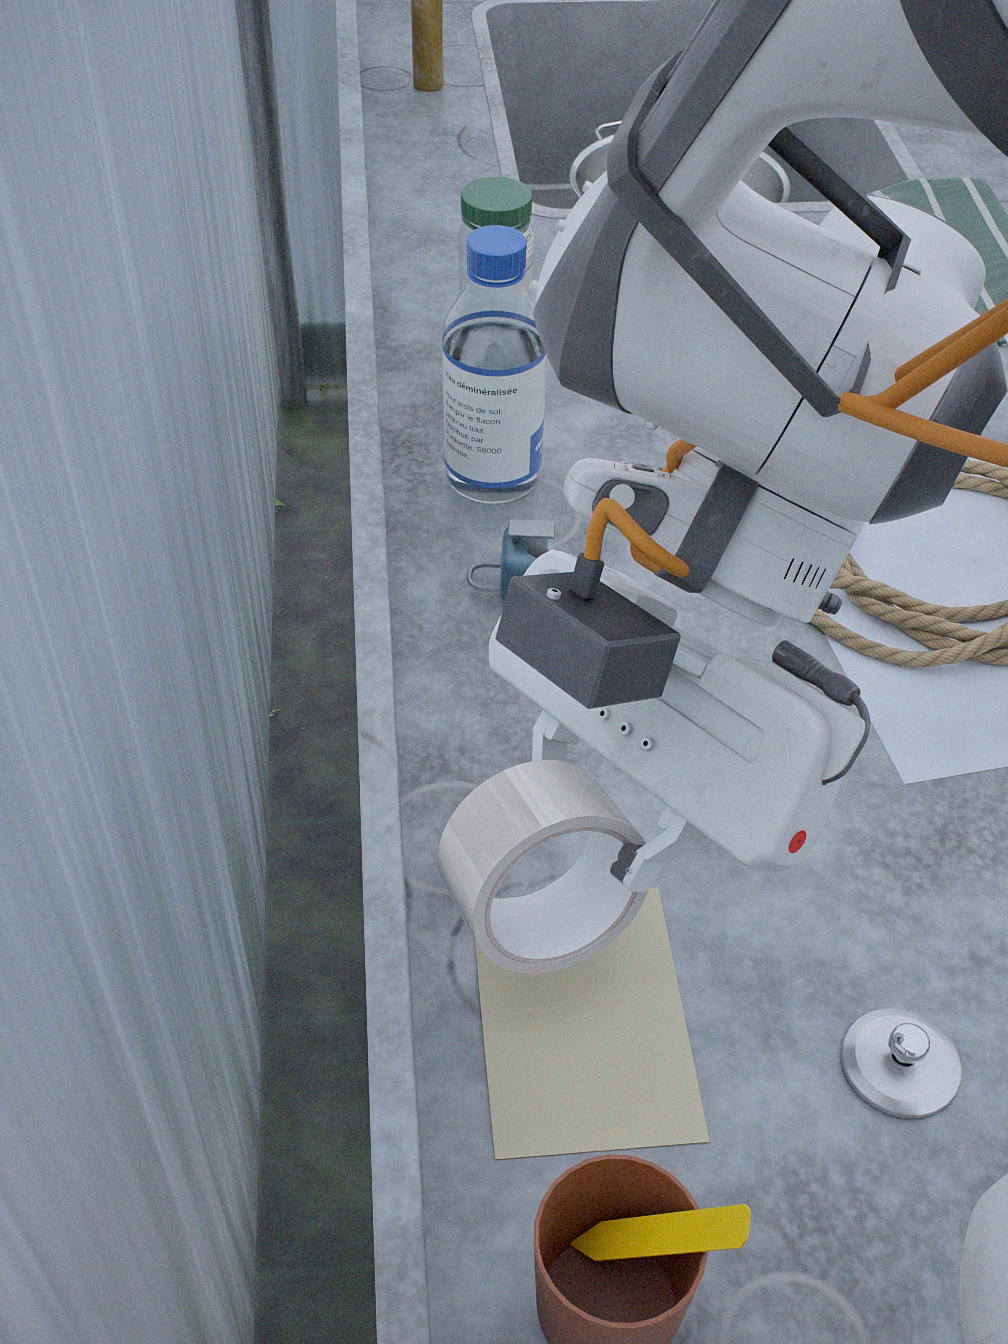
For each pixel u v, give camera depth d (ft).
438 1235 2.183
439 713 2.919
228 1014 4.570
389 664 2.556
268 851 6.223
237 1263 4.459
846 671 3.024
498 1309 2.110
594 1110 2.325
